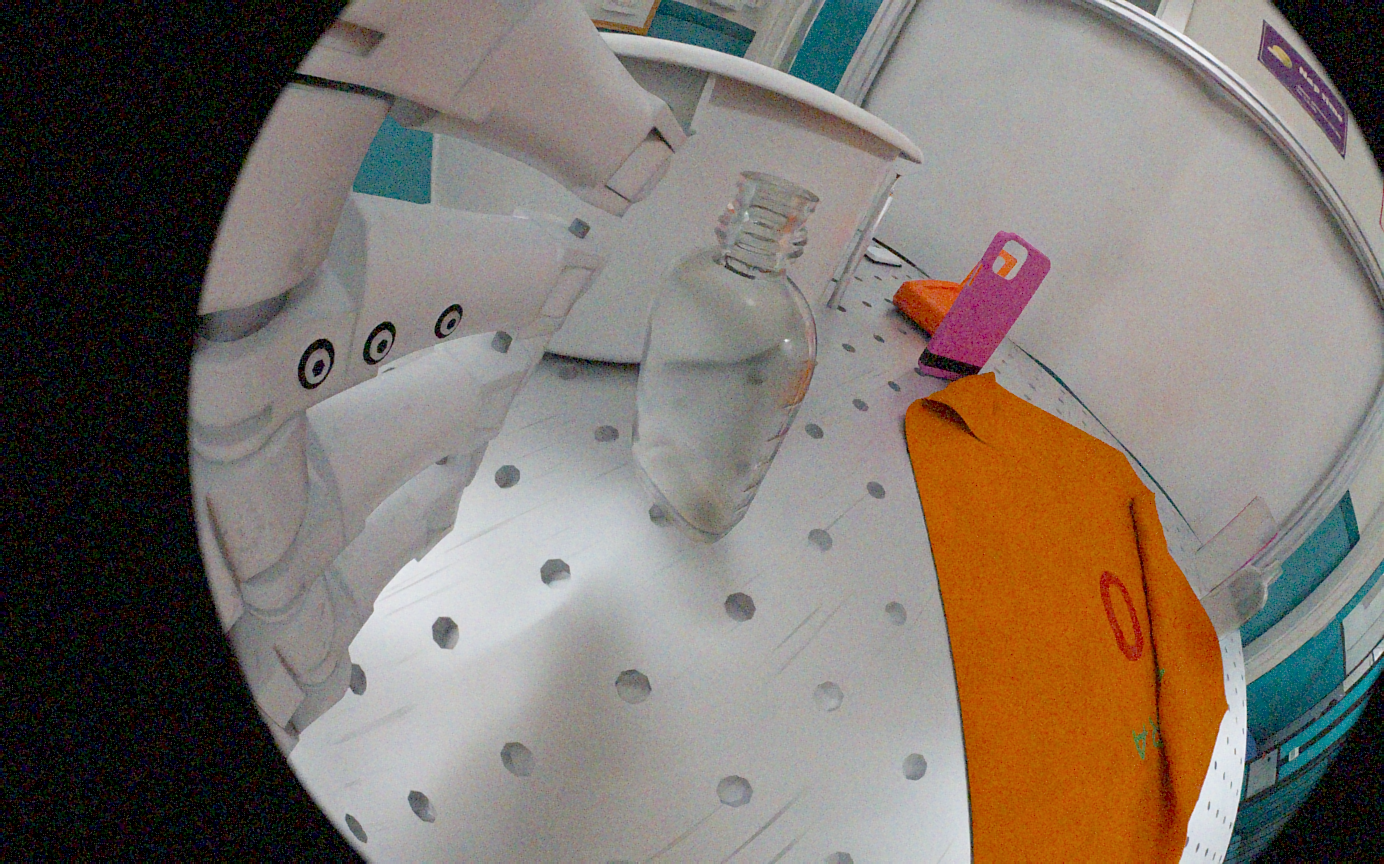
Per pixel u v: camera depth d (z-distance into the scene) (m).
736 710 0.111
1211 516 0.414
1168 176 0.333
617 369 0.202
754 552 0.161
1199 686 0.183
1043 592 0.205
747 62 0.096
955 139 0.537
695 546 0.152
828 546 0.184
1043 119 0.418
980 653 0.160
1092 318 0.514
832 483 0.208
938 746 0.121
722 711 0.109
